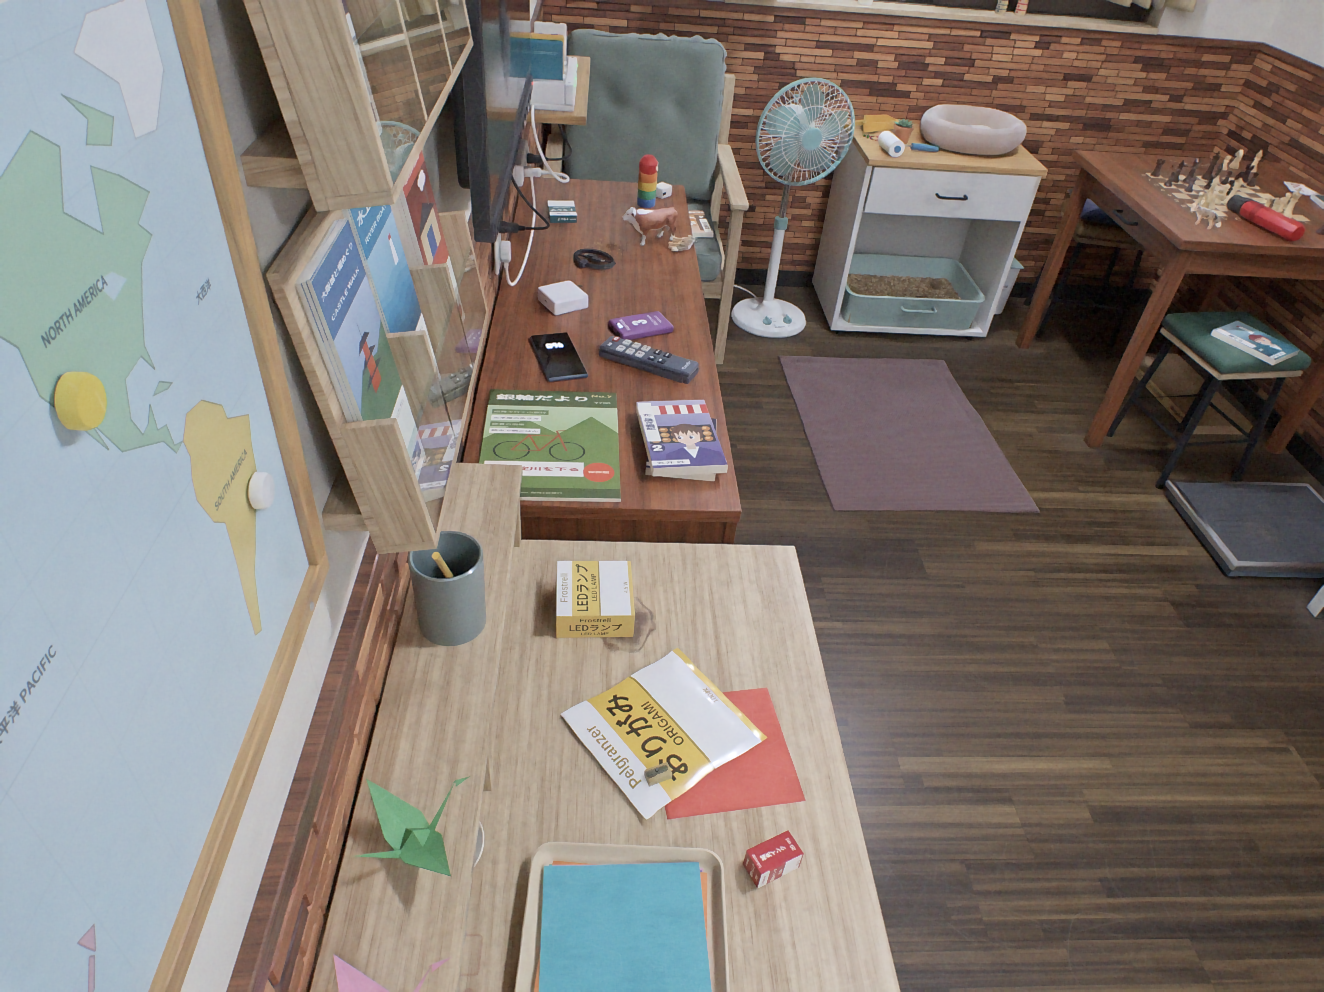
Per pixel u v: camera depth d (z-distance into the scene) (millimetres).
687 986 767
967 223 3405
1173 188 2659
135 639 383
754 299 3376
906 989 1494
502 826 882
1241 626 2233
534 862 837
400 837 713
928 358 3182
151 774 400
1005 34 2994
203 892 441
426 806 753
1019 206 2943
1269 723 1998
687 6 2890
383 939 666
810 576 2259
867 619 2156
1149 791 1834
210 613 459
